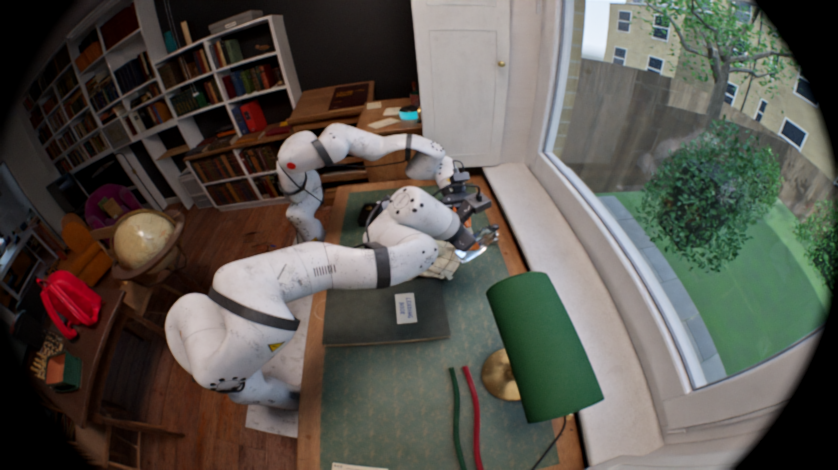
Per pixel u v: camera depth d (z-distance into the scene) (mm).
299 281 342
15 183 1007
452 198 748
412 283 776
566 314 351
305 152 646
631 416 364
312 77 1861
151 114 1628
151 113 1621
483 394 535
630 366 462
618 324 555
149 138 1863
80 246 1486
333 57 1751
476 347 634
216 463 734
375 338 650
